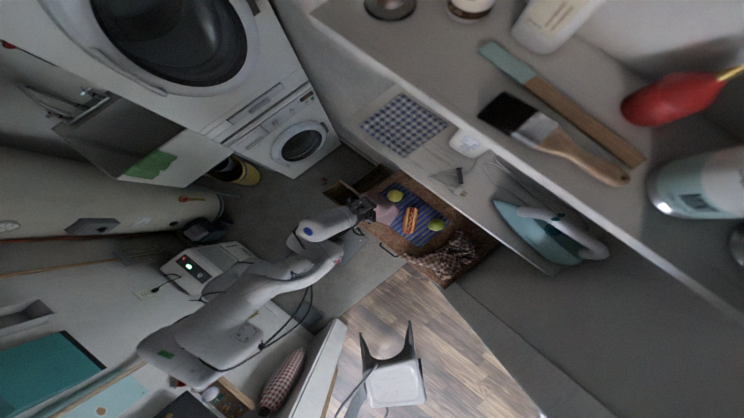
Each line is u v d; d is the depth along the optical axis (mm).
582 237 445
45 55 474
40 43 457
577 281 517
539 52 291
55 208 877
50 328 814
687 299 348
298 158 1550
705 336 300
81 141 1055
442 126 612
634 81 290
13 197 770
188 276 1298
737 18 212
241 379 1100
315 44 780
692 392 267
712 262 266
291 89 1006
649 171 278
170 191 1359
